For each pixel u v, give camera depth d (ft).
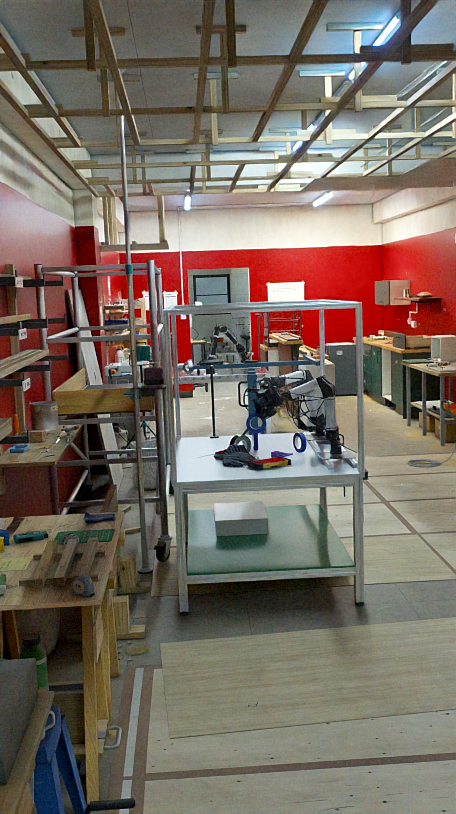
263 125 15.443
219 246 44.653
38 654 8.487
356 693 11.885
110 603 11.554
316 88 18.312
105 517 12.201
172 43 14.590
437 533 19.320
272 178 23.102
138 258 44.485
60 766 9.071
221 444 18.036
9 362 13.068
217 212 44.400
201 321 61.171
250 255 44.817
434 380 35.655
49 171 21.279
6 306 15.337
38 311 17.200
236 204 42.689
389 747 10.487
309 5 12.887
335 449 15.764
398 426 33.977
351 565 15.025
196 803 9.491
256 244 44.755
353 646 13.433
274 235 44.747
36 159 19.378
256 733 10.936
